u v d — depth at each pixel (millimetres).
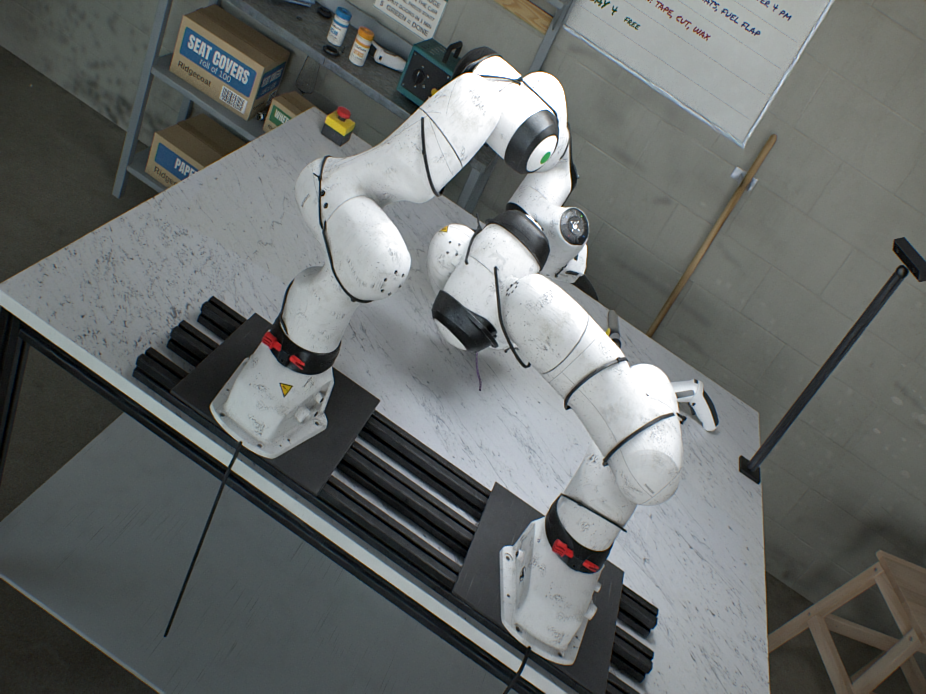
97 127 3720
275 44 3313
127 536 2082
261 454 1435
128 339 1553
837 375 3296
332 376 1523
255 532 2270
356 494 1485
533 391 2060
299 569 2251
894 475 3378
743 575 1926
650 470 1258
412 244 2295
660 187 3224
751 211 3162
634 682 1536
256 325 1672
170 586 2041
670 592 1763
